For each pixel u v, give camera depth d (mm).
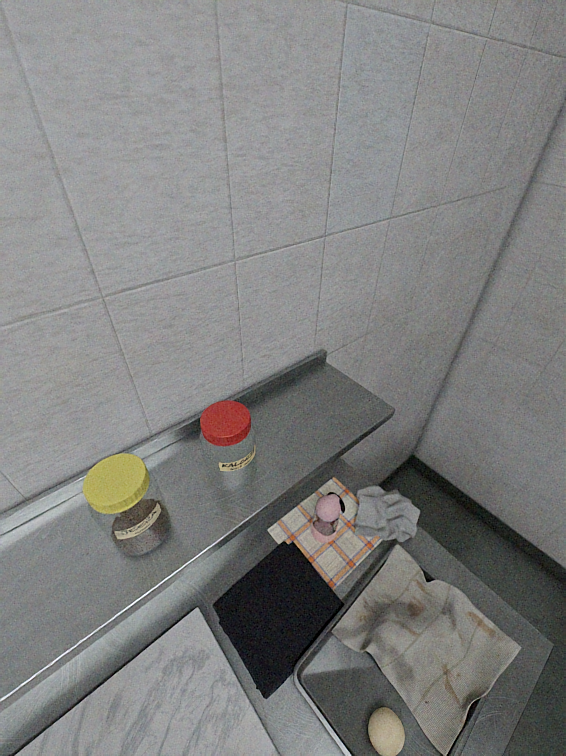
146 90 344
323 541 903
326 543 913
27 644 390
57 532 491
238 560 877
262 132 446
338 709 664
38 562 459
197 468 581
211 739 608
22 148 308
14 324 376
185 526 503
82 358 446
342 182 581
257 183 479
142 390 535
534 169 1078
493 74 695
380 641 708
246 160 452
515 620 785
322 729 642
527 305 1266
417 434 1899
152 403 561
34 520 504
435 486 2019
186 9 331
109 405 510
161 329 501
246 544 909
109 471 417
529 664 722
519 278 1251
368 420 675
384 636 715
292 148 486
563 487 1435
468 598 819
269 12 378
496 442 1600
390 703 672
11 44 271
